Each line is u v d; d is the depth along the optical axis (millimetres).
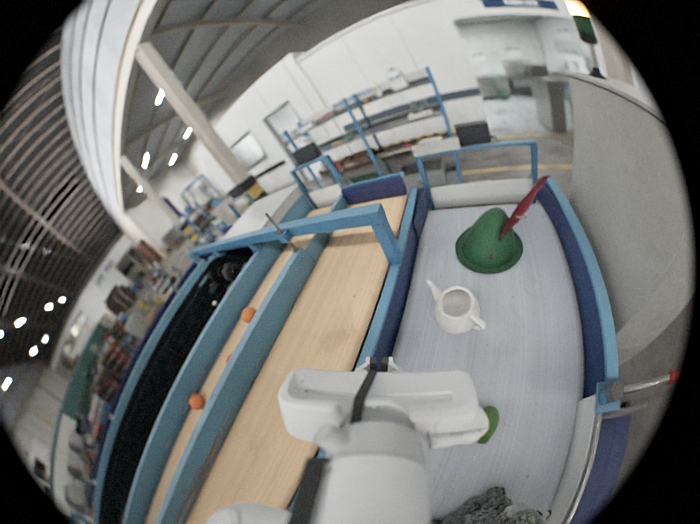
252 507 76
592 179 249
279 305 646
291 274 688
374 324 509
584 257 277
